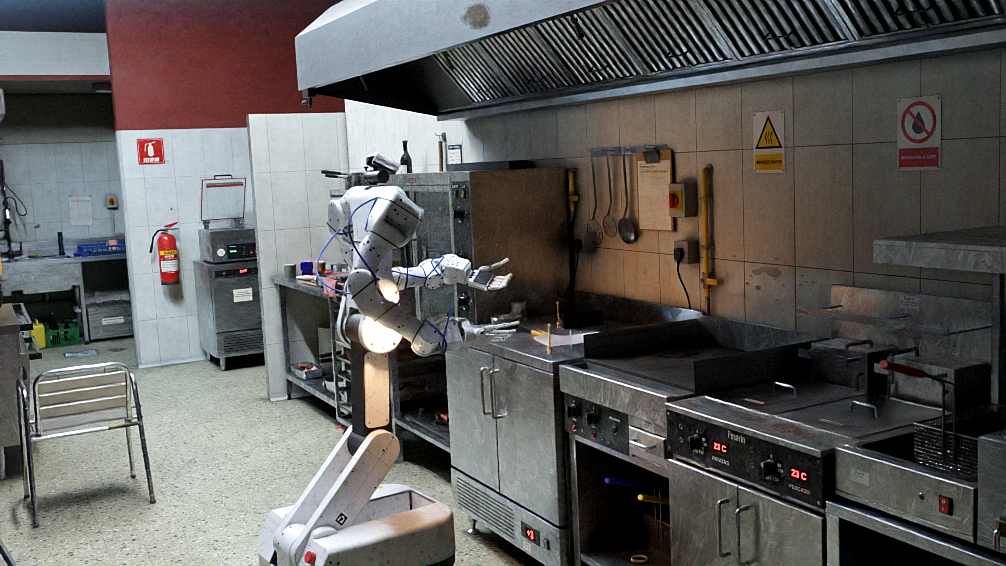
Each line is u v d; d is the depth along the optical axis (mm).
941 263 2183
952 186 2769
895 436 2387
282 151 6873
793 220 3317
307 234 7006
